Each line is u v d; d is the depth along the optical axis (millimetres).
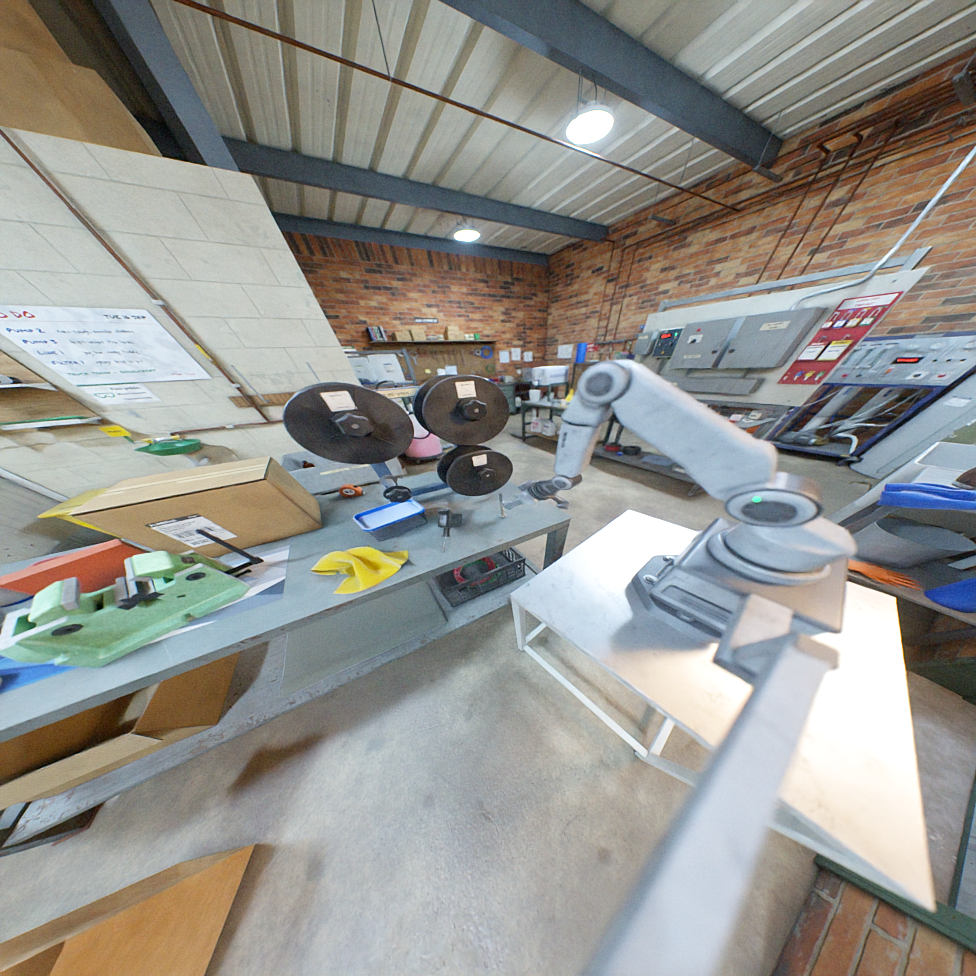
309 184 2242
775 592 309
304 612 515
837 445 2751
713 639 398
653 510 1984
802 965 481
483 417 655
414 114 1817
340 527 786
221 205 1240
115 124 1128
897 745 303
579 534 1754
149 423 1634
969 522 997
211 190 1202
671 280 3278
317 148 2057
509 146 2126
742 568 332
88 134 1121
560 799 703
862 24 1428
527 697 919
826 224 2245
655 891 106
